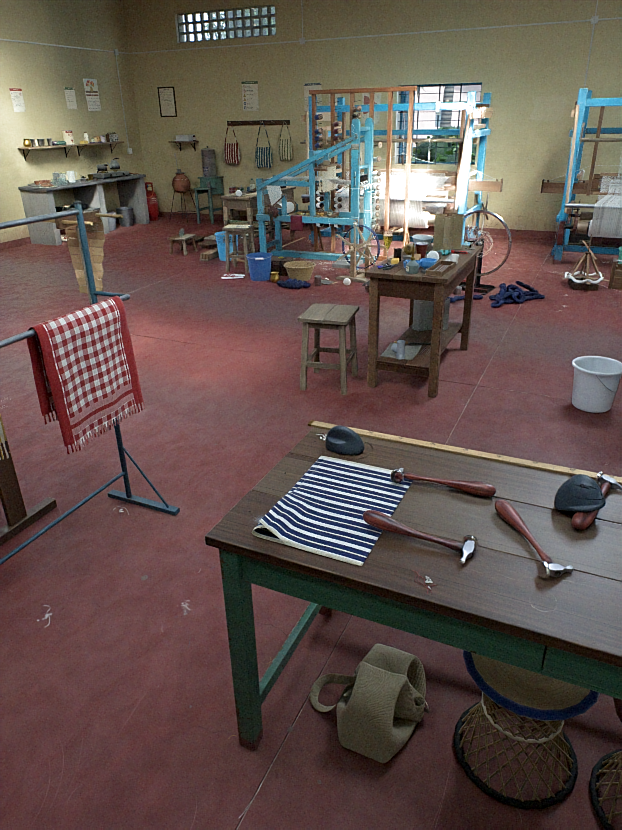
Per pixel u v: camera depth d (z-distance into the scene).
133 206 10.658
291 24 9.107
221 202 10.787
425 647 2.119
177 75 10.178
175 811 1.634
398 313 5.654
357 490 1.627
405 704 1.835
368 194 7.246
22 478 3.171
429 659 2.072
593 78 7.845
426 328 4.574
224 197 7.880
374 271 3.807
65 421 2.230
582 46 7.759
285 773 1.723
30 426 3.708
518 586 1.292
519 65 8.122
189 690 1.979
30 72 8.741
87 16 9.474
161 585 2.425
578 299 5.958
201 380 4.305
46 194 8.720
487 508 1.549
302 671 2.038
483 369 4.390
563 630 1.181
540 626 1.191
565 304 5.814
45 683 2.014
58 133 9.347
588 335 5.006
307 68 9.265
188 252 8.390
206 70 9.936
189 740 1.820
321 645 2.136
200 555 2.587
